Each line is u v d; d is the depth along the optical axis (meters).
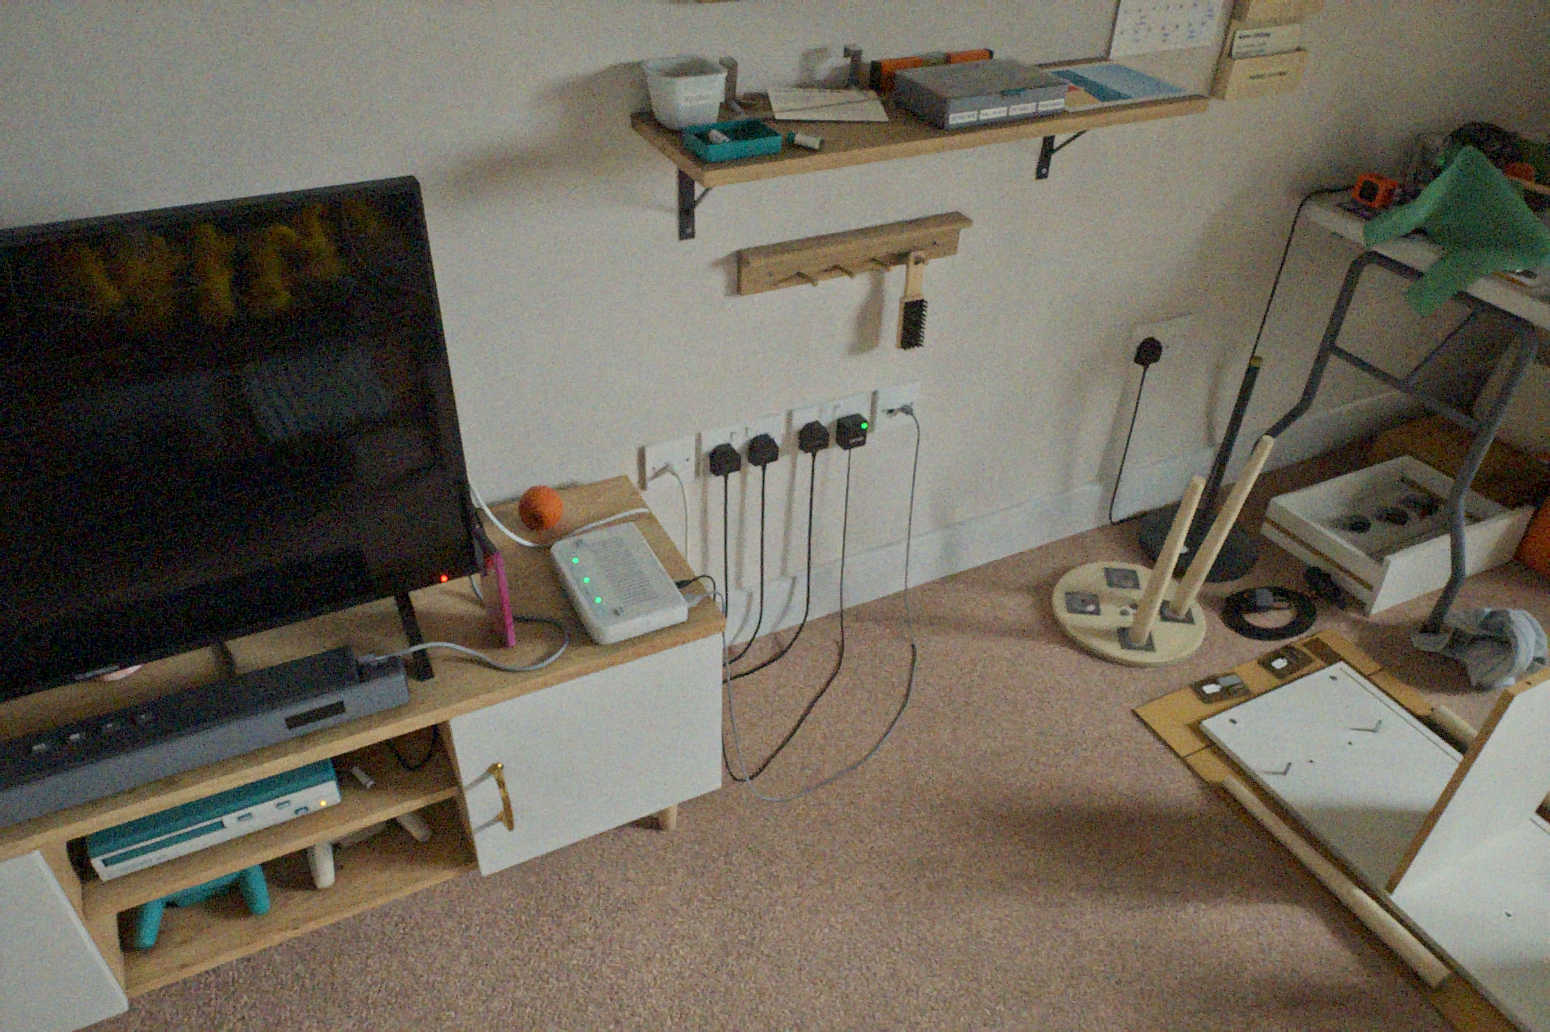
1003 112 1.484
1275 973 1.629
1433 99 2.217
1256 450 1.984
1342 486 2.516
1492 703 2.083
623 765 1.568
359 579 1.380
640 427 1.775
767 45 1.515
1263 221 2.187
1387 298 2.532
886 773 1.905
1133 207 2.003
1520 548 2.412
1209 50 1.879
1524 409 2.572
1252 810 1.839
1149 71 1.845
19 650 1.229
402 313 1.215
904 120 1.489
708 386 1.791
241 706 1.265
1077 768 1.927
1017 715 2.021
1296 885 1.751
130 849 1.331
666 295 1.661
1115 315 2.142
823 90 1.541
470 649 1.432
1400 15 2.042
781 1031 1.537
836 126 1.460
